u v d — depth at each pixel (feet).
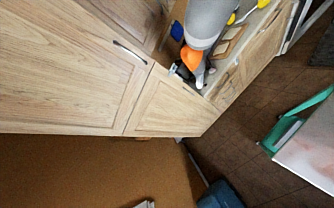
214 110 3.007
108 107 1.209
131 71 1.081
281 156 0.814
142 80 1.201
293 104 2.255
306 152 0.707
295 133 0.797
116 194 1.759
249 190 2.444
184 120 2.446
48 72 0.733
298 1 1.495
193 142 4.742
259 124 2.734
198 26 0.582
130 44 0.891
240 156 2.888
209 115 3.078
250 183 2.476
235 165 2.919
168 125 2.225
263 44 1.978
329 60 1.821
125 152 2.725
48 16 0.575
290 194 1.878
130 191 1.934
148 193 2.091
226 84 2.319
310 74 2.145
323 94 0.912
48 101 0.853
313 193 1.664
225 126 3.620
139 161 2.724
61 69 0.762
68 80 0.832
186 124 2.660
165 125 2.162
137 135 1.899
